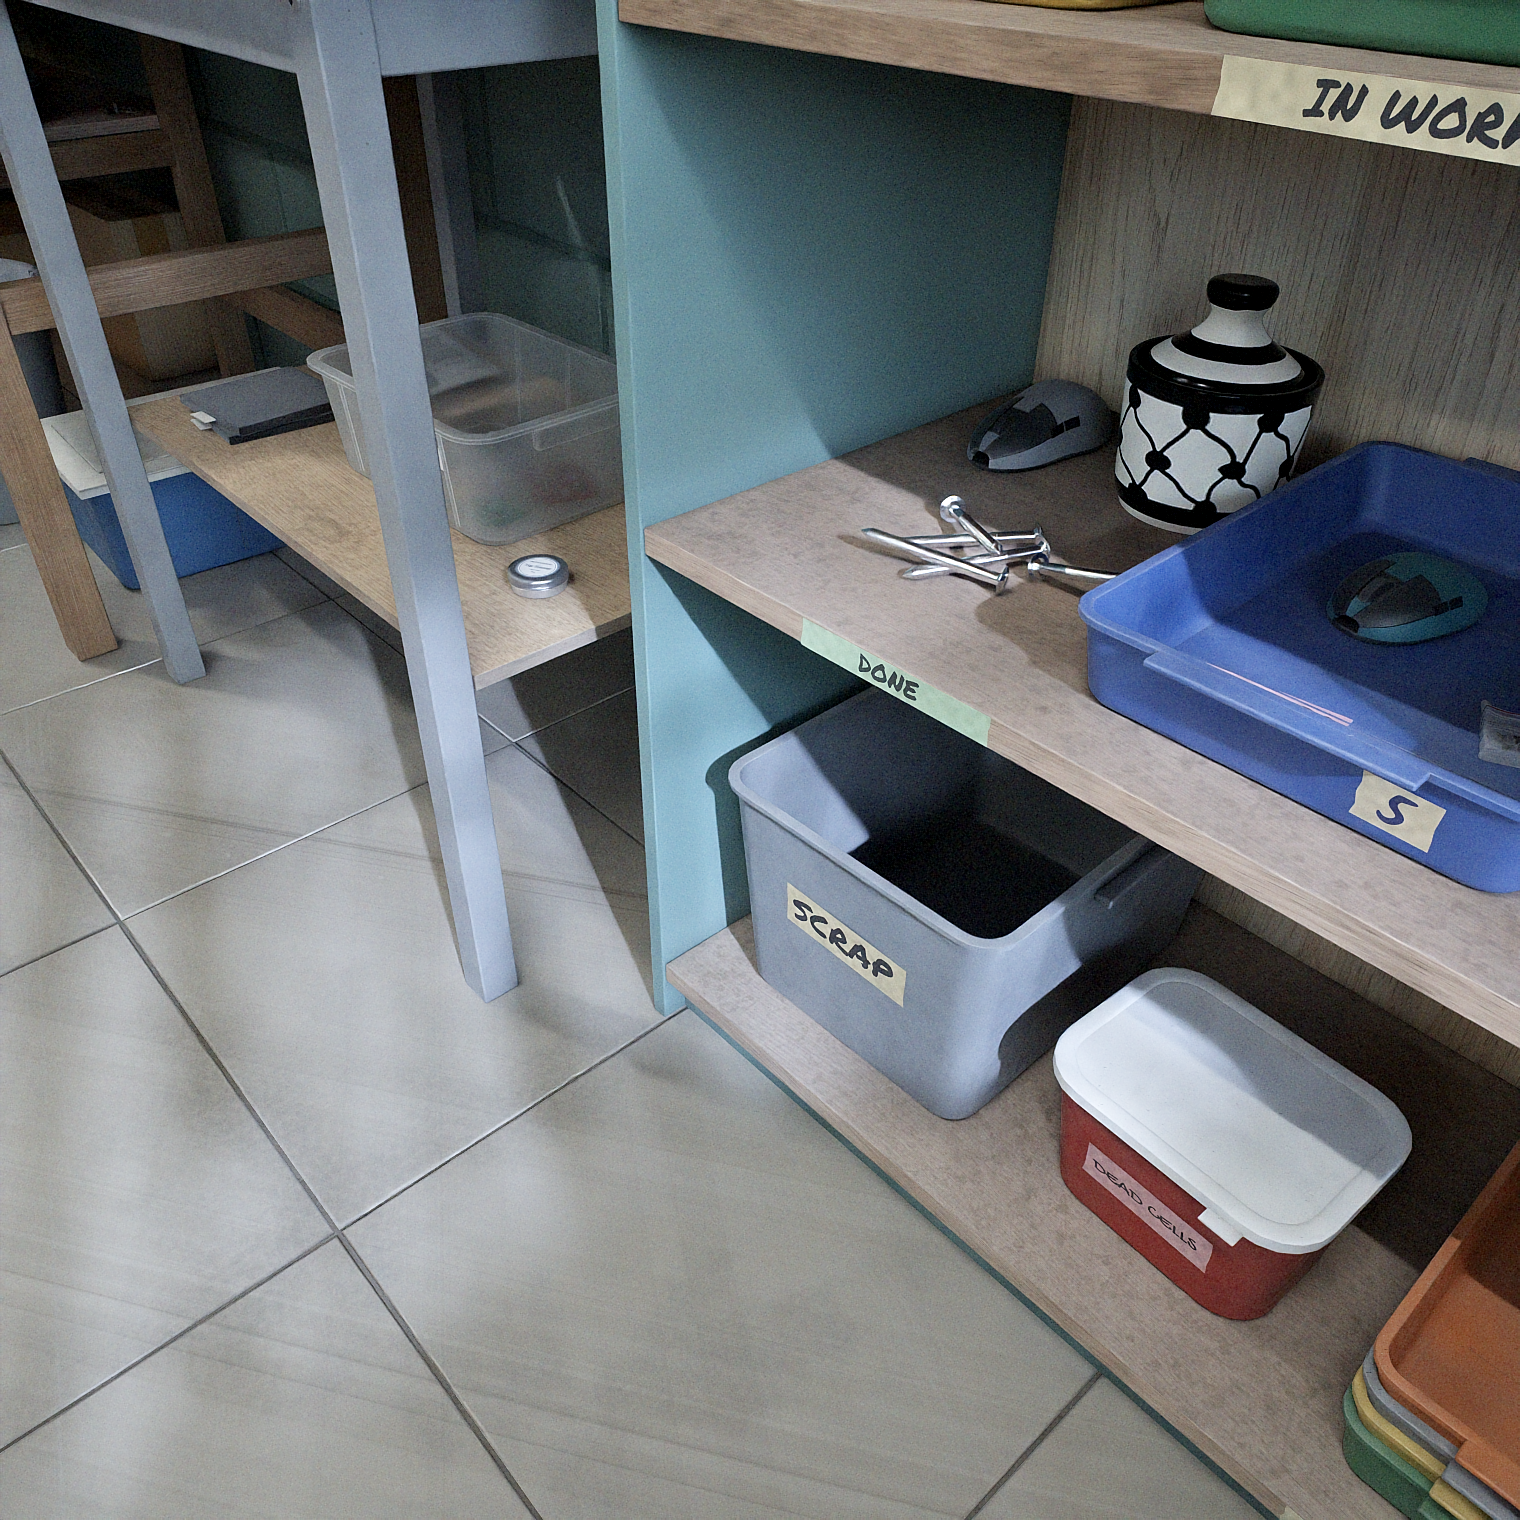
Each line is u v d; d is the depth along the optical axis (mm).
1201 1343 729
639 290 671
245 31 668
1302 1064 753
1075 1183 793
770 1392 764
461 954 1009
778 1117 928
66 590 1378
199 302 2134
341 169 643
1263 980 961
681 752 868
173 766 1268
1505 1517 575
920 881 1045
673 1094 944
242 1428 744
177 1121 921
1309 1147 705
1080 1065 751
